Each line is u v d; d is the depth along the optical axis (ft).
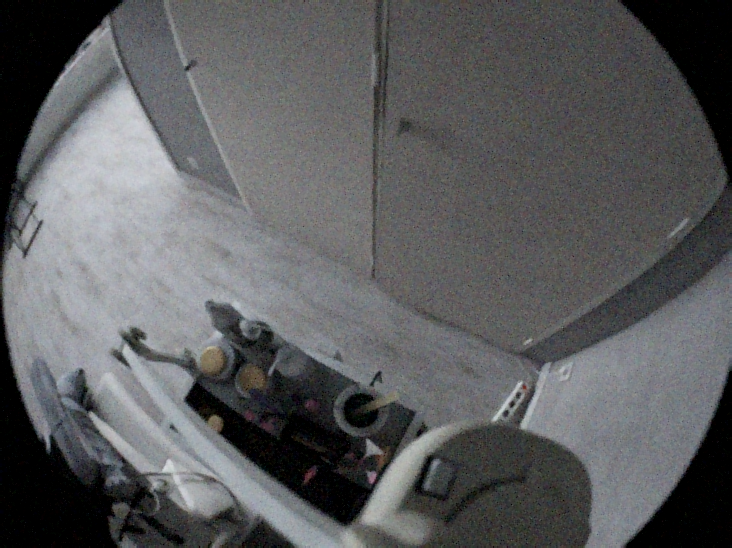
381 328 5.699
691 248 1.916
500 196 2.758
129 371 5.258
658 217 1.911
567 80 1.579
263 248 6.297
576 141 1.909
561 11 1.193
